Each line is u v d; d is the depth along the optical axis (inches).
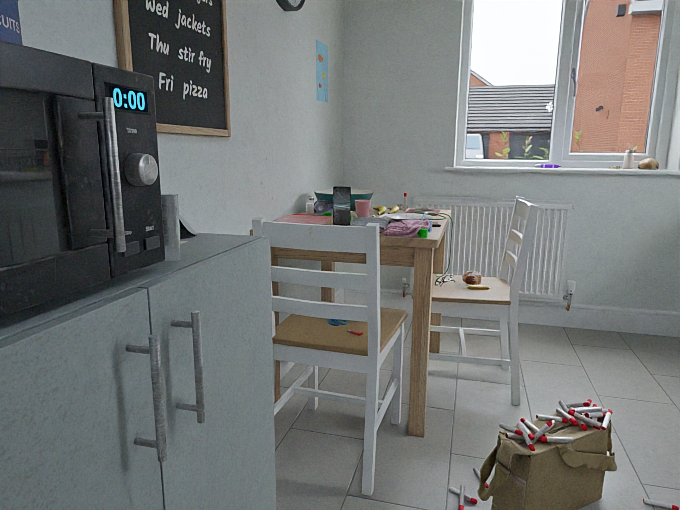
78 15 40.14
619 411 78.61
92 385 21.59
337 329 63.71
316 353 59.23
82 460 21.28
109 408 22.72
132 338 24.01
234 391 35.16
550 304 116.58
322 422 74.64
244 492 37.87
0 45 17.73
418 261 66.00
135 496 24.96
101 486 22.52
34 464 18.87
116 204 21.66
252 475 39.16
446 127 115.39
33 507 18.94
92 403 21.65
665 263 109.09
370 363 56.98
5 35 21.96
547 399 82.24
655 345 105.94
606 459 56.67
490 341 107.36
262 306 39.10
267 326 40.33
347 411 77.87
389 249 67.51
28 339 18.28
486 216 114.10
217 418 32.93
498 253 114.78
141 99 25.25
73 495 20.89
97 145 22.55
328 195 90.29
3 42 17.84
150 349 23.12
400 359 71.79
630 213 108.95
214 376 32.19
